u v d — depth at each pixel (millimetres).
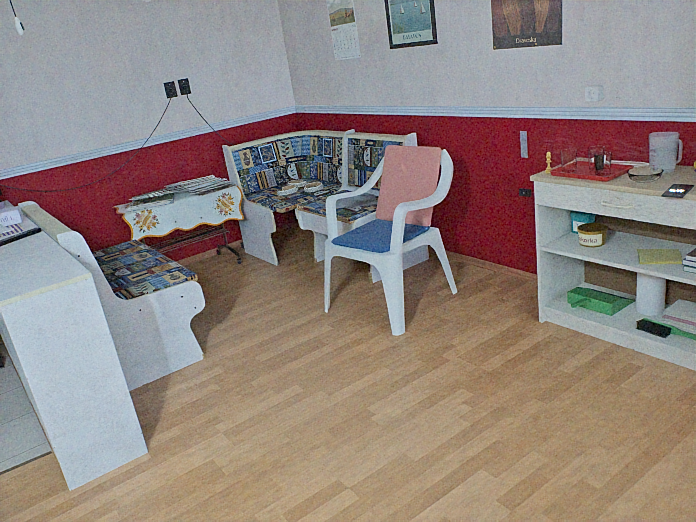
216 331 3414
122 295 2889
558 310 2874
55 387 2177
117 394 2319
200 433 2515
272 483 2165
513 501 1923
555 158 3053
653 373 2451
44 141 3869
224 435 2477
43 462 2484
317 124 4707
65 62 3847
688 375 2405
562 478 1985
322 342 3108
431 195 3114
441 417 2381
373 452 2243
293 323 3367
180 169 4430
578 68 2795
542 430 2222
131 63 4081
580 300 2801
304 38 4476
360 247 3102
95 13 3891
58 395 2189
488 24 3119
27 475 2418
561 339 2798
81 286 2158
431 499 1982
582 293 2986
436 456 2173
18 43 3677
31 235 2817
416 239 3152
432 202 3049
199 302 3049
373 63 3942
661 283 2649
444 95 3527
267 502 2078
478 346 2847
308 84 4629
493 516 1878
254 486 2164
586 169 2677
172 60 4236
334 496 2059
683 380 2379
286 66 4762
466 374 2640
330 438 2358
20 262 2419
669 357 2502
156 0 4093
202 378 2940
